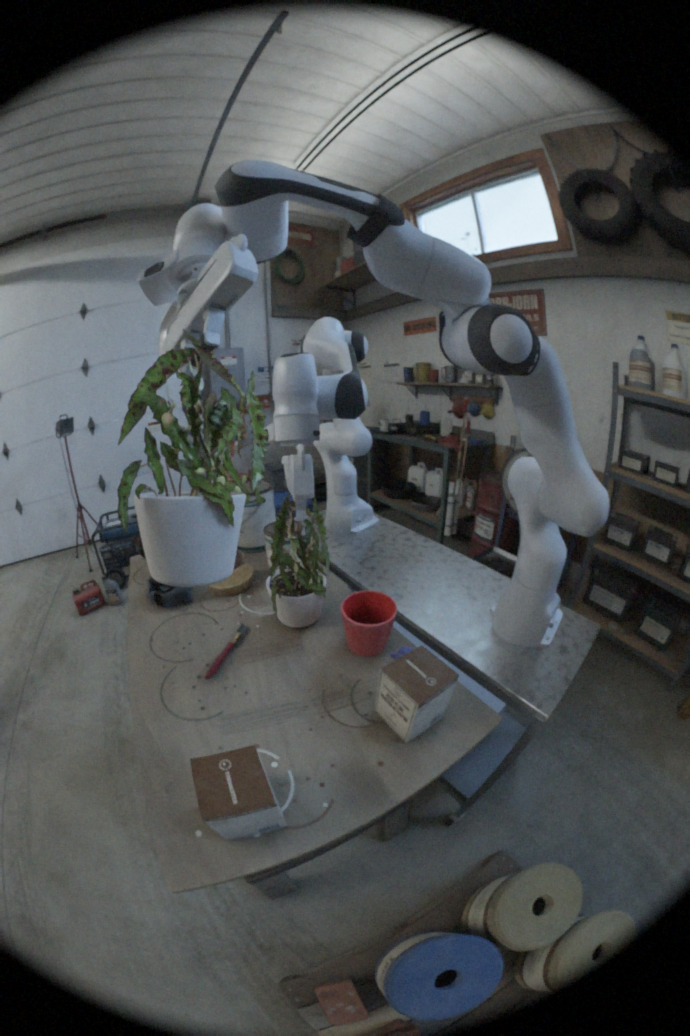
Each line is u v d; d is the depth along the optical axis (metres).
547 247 1.157
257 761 0.297
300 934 0.374
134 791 0.805
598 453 1.446
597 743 0.759
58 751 0.871
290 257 2.844
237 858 0.242
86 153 0.751
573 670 0.479
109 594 1.907
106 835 0.597
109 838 0.589
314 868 0.602
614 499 1.377
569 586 1.793
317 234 2.831
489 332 0.315
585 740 0.800
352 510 1.160
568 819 0.530
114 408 2.638
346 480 1.126
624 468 1.077
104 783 0.802
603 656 1.173
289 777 0.364
